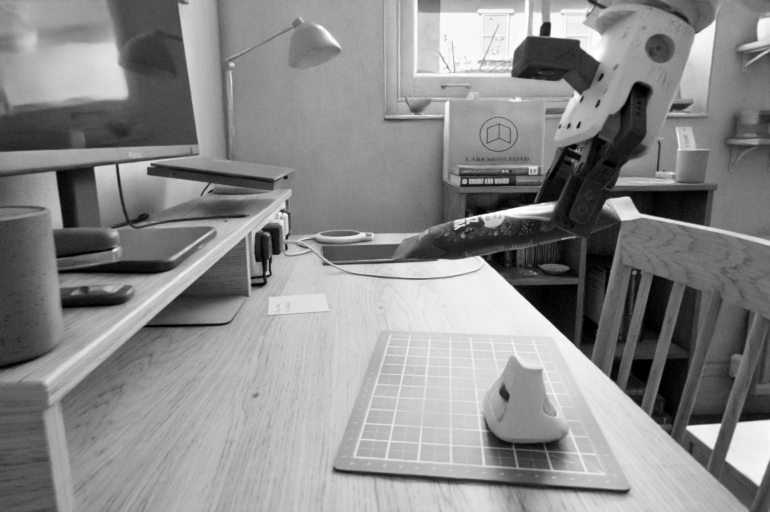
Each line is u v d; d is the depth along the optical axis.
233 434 0.457
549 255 1.618
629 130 0.353
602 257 1.731
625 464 0.411
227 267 0.844
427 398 0.512
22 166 0.386
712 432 0.798
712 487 0.383
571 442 0.436
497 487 0.385
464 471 0.399
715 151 1.749
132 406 0.507
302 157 1.691
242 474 0.403
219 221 0.842
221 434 0.458
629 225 0.780
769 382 1.819
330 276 0.982
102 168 0.849
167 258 0.523
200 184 1.382
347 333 0.693
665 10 0.398
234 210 0.972
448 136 1.586
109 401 0.517
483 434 0.449
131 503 0.371
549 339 0.659
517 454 0.420
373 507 0.365
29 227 0.303
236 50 1.618
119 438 0.453
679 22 0.376
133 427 0.470
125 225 0.803
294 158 1.690
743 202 1.788
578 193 0.390
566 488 0.384
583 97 0.419
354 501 0.372
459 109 1.567
